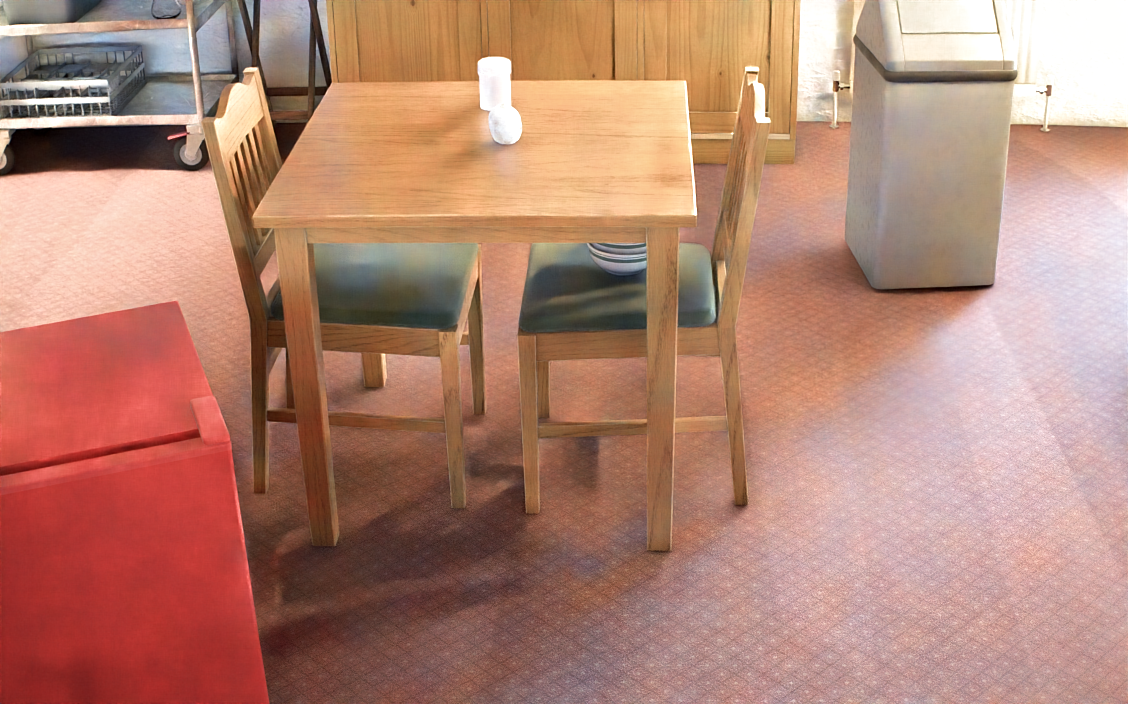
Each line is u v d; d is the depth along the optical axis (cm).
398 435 356.6
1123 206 475.5
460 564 310.8
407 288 317.5
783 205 477.5
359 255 331.8
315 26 508.5
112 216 479.7
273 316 317.1
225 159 300.8
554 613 296.0
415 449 351.0
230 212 304.7
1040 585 300.1
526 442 318.9
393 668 281.6
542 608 297.5
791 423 358.9
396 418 322.0
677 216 276.6
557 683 277.3
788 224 464.0
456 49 495.3
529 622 293.6
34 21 496.5
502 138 309.0
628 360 387.8
